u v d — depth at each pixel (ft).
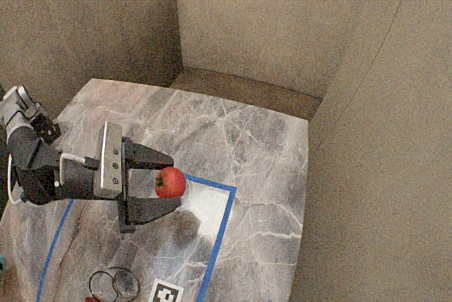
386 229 0.839
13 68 1.270
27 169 0.446
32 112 1.215
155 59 4.963
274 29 4.933
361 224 1.136
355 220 1.236
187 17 5.294
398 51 0.932
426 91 0.659
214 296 1.100
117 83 2.349
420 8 0.534
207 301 1.076
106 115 2.003
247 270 1.220
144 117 1.993
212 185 1.596
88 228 1.288
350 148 1.656
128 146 0.883
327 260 1.408
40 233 1.155
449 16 0.282
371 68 1.388
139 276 1.136
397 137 0.953
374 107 1.311
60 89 2.308
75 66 2.462
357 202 1.294
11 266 0.826
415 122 0.772
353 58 1.808
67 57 2.210
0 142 1.323
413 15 0.642
